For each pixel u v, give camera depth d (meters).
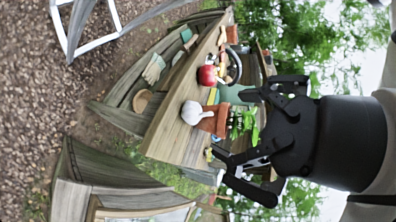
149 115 0.266
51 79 0.225
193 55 0.307
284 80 0.098
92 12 0.337
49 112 0.229
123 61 0.770
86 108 0.510
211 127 0.291
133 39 0.804
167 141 0.206
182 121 0.258
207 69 0.285
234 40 0.624
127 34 0.723
